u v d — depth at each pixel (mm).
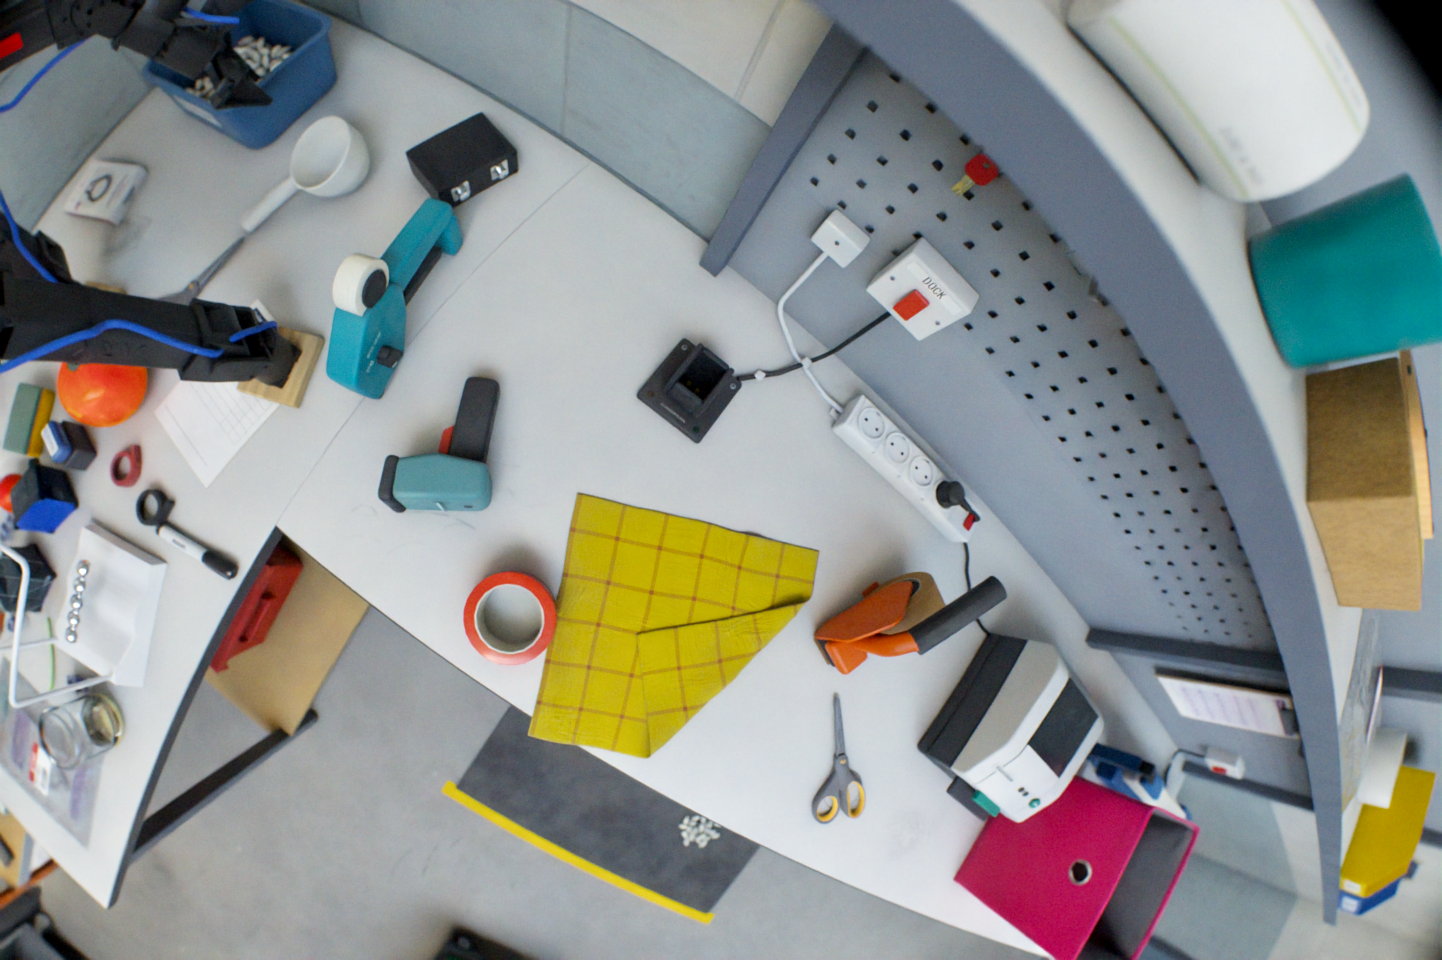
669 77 420
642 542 617
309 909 1217
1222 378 128
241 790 1183
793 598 666
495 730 1401
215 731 1169
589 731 597
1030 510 684
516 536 580
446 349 559
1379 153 92
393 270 442
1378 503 121
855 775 692
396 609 543
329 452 523
